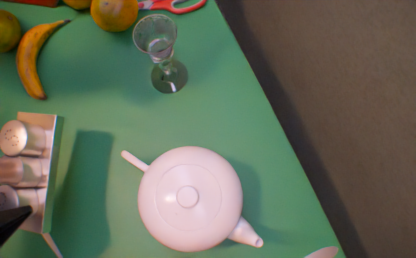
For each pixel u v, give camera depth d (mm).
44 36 574
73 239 507
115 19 537
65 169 534
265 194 520
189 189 394
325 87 734
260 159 533
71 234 509
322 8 612
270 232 506
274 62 1002
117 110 556
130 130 547
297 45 792
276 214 512
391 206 630
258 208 515
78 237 507
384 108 541
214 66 572
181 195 393
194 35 587
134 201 520
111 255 501
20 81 573
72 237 507
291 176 525
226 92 560
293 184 522
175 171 413
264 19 938
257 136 542
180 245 403
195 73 569
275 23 871
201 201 402
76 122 552
